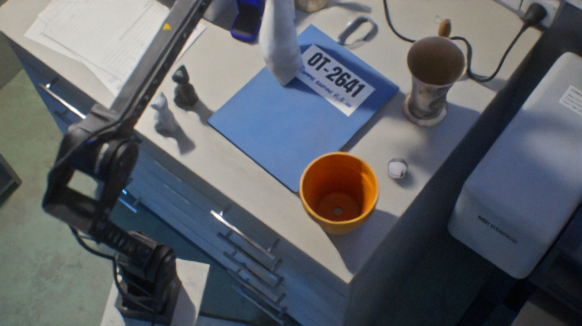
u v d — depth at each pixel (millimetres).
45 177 2602
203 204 1826
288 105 1648
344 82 1670
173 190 1909
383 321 2370
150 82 1081
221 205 1727
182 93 1630
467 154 1894
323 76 1677
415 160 1604
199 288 1540
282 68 1630
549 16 1630
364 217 1419
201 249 2433
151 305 1422
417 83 1515
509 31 1736
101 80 1700
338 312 1773
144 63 1093
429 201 1816
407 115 1644
